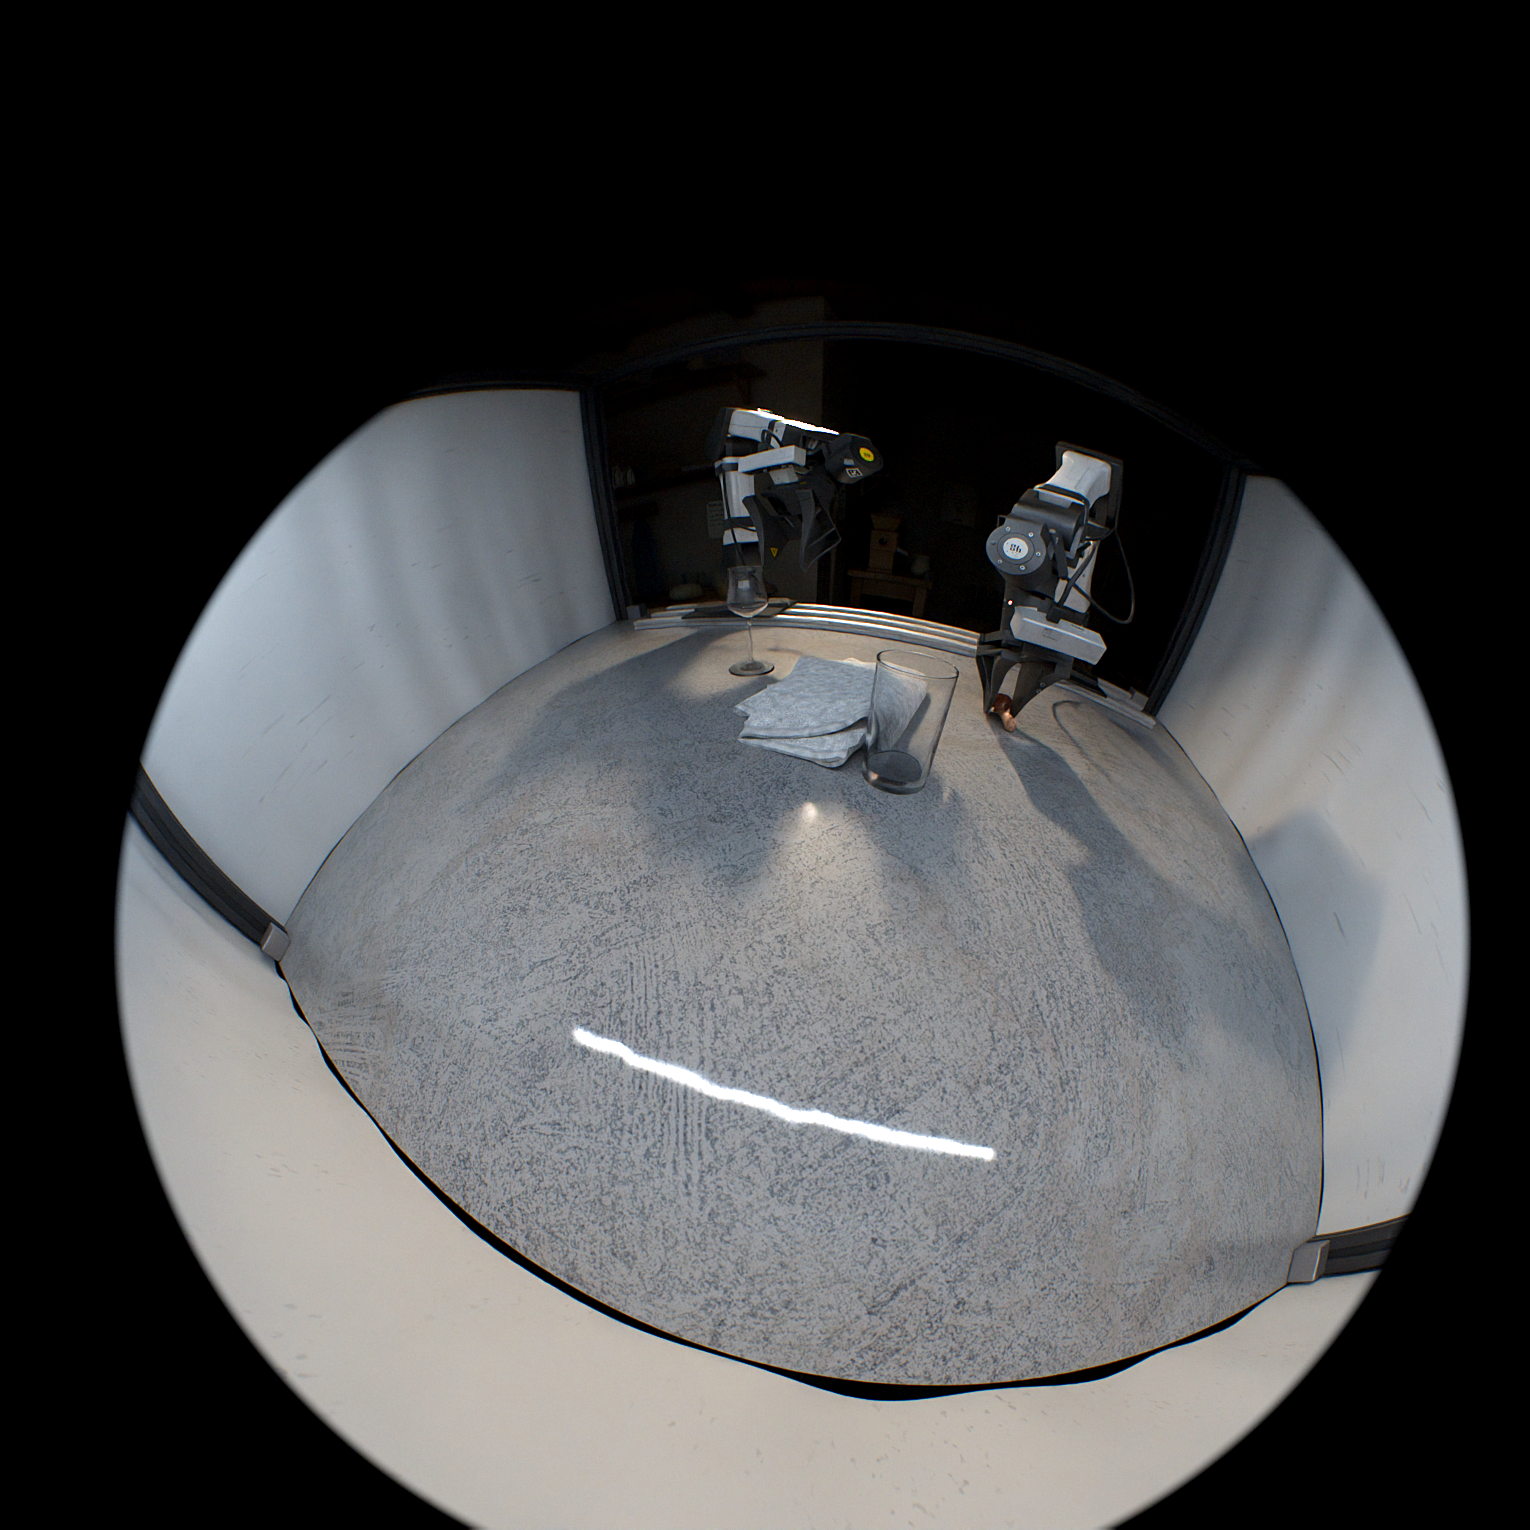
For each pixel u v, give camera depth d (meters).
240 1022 0.079
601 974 0.218
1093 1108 0.173
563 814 0.297
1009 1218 0.147
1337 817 0.133
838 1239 0.147
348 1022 0.187
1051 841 0.283
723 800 0.299
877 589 1.805
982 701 0.427
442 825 0.305
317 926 0.239
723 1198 0.158
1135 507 0.870
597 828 0.285
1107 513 0.185
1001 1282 0.128
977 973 0.220
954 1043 0.198
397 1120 0.157
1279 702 0.190
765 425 0.223
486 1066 0.184
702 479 0.929
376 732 0.324
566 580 0.528
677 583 1.489
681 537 1.237
